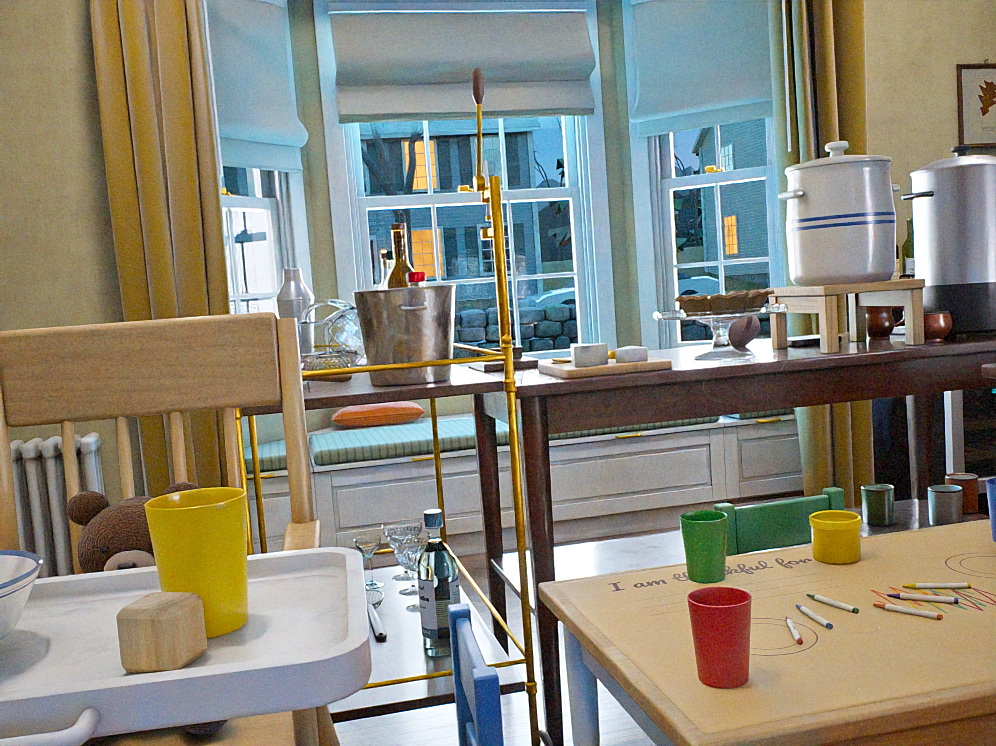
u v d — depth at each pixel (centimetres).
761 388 212.4
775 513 185.2
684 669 117.4
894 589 140.5
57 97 327.8
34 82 325.9
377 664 184.6
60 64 327.3
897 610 131.0
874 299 234.7
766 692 109.3
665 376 202.8
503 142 432.1
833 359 211.5
